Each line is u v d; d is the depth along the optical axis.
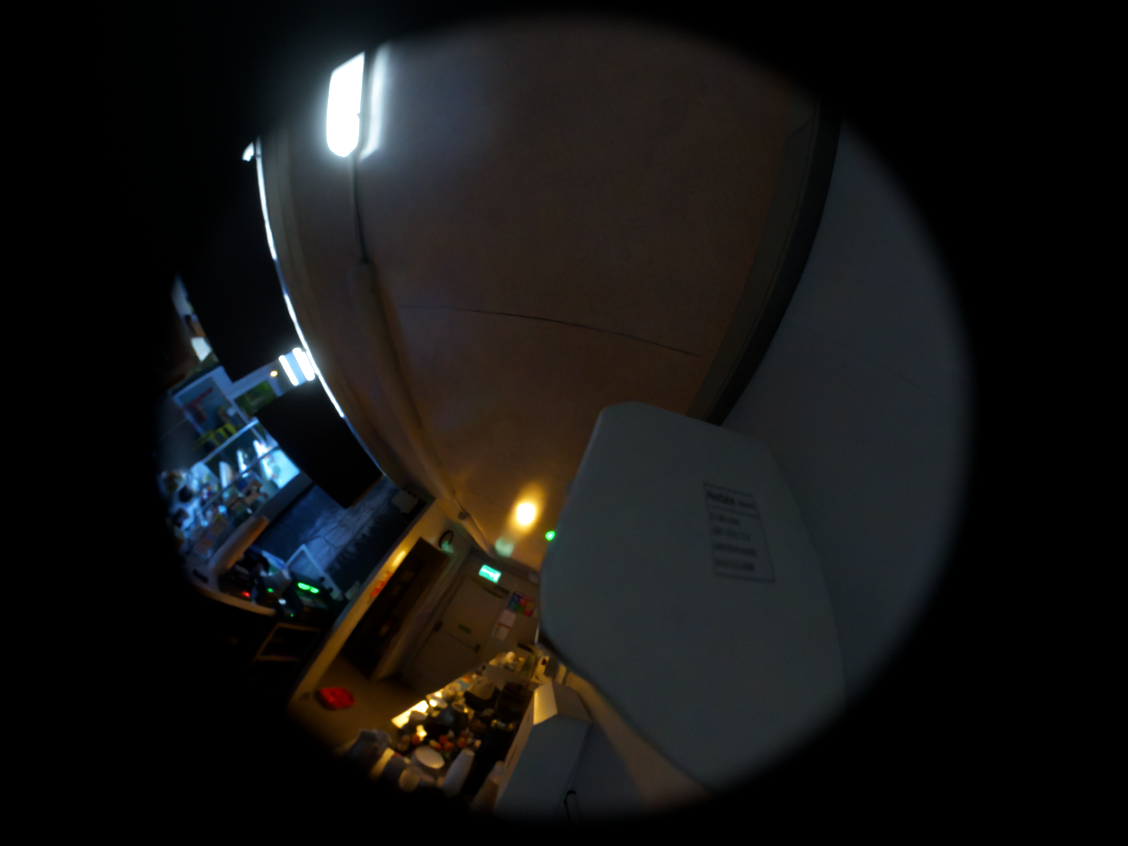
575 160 0.241
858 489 0.083
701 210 0.237
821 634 0.051
